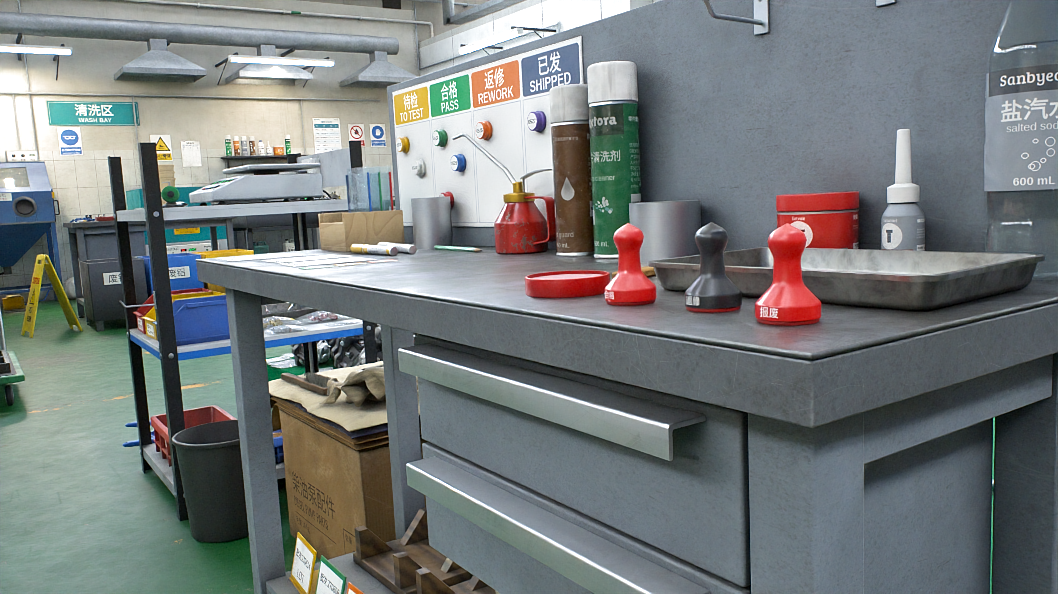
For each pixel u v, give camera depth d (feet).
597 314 1.970
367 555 5.259
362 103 35.895
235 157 32.339
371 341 8.905
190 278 22.317
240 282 4.267
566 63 3.987
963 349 1.675
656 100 3.527
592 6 27.104
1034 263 1.995
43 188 27.691
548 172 4.204
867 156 2.747
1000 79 2.136
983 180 2.447
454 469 2.777
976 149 2.454
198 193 8.436
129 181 31.036
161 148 31.550
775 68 3.009
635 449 1.847
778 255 1.707
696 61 3.318
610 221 3.519
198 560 7.040
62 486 9.156
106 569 6.954
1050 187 2.098
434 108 5.102
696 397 1.644
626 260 2.109
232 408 12.332
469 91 4.744
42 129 29.360
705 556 1.859
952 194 2.527
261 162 33.687
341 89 35.327
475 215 4.841
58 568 7.022
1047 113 2.077
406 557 4.821
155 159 7.587
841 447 1.633
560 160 3.735
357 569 5.239
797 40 2.920
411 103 5.344
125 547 7.393
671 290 2.353
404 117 5.446
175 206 7.848
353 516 6.194
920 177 2.605
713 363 1.596
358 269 3.644
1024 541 2.250
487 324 2.277
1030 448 2.211
